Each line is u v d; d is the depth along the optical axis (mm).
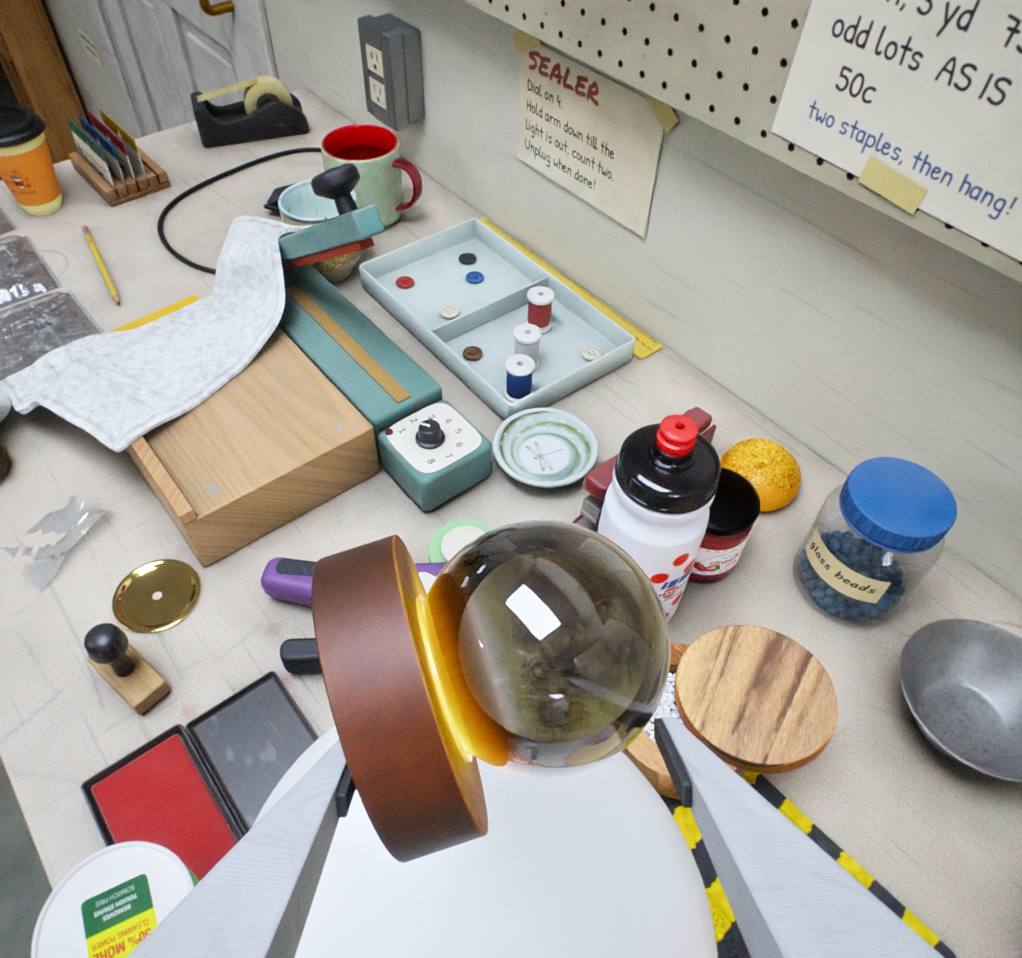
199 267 928
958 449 631
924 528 550
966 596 651
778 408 766
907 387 642
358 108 1142
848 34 507
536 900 300
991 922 497
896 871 516
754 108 587
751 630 556
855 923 120
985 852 524
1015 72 445
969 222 503
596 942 301
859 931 119
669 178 738
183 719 580
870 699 592
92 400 680
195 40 1543
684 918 331
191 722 570
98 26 1950
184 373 721
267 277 768
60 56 2404
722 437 764
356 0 1014
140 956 120
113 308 886
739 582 658
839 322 664
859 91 519
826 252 642
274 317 743
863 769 559
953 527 670
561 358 831
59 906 343
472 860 304
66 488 719
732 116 606
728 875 142
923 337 610
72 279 919
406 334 860
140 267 935
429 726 169
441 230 988
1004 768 538
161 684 577
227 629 627
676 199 743
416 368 734
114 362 720
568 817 323
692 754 178
